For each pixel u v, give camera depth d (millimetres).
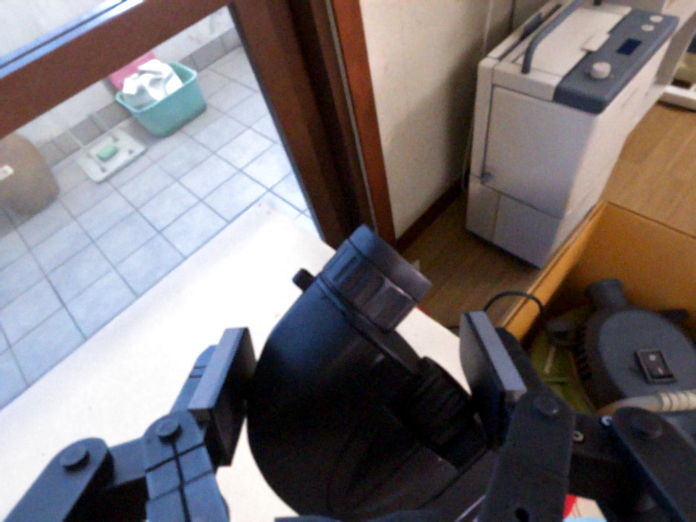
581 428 91
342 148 862
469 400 117
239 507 382
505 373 103
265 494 385
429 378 115
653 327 663
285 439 117
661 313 721
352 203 1020
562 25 821
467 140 1216
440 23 851
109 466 89
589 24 806
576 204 961
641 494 85
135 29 491
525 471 72
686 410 589
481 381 113
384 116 873
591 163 843
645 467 76
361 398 112
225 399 108
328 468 116
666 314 719
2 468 448
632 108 863
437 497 116
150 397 464
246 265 551
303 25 671
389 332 131
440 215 1330
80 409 472
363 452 115
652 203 1210
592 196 1071
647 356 633
